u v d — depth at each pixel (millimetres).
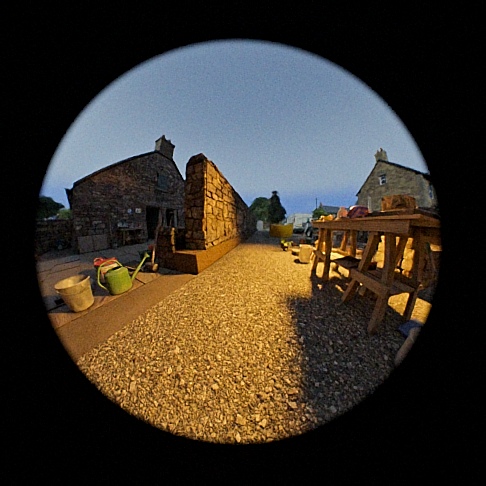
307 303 672
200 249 1511
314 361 256
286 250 2427
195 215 1449
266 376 238
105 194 2134
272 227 5427
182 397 139
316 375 193
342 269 1158
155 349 305
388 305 336
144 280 959
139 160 3108
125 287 687
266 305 711
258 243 3682
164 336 393
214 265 1602
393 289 240
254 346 395
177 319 541
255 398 158
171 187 5460
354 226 501
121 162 2347
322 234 1069
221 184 1948
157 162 4080
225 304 745
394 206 242
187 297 796
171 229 1327
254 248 2848
